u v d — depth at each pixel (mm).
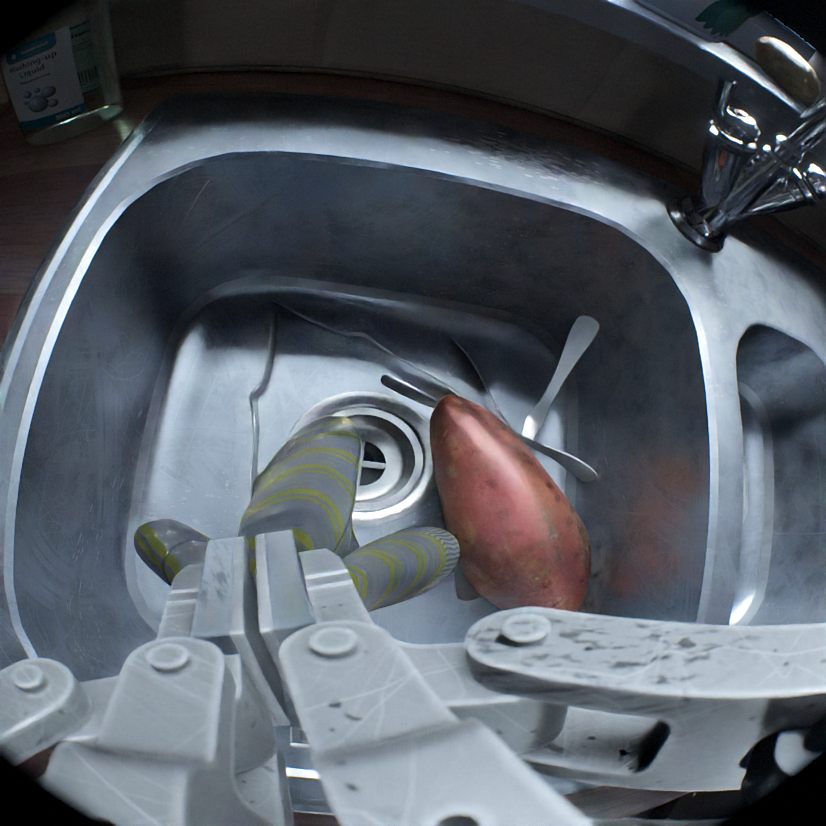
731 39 223
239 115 239
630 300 308
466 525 288
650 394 296
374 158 243
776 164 186
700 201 259
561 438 382
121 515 277
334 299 380
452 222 291
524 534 277
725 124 175
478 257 327
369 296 381
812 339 292
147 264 260
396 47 244
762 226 330
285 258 341
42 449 179
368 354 378
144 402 305
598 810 151
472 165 256
